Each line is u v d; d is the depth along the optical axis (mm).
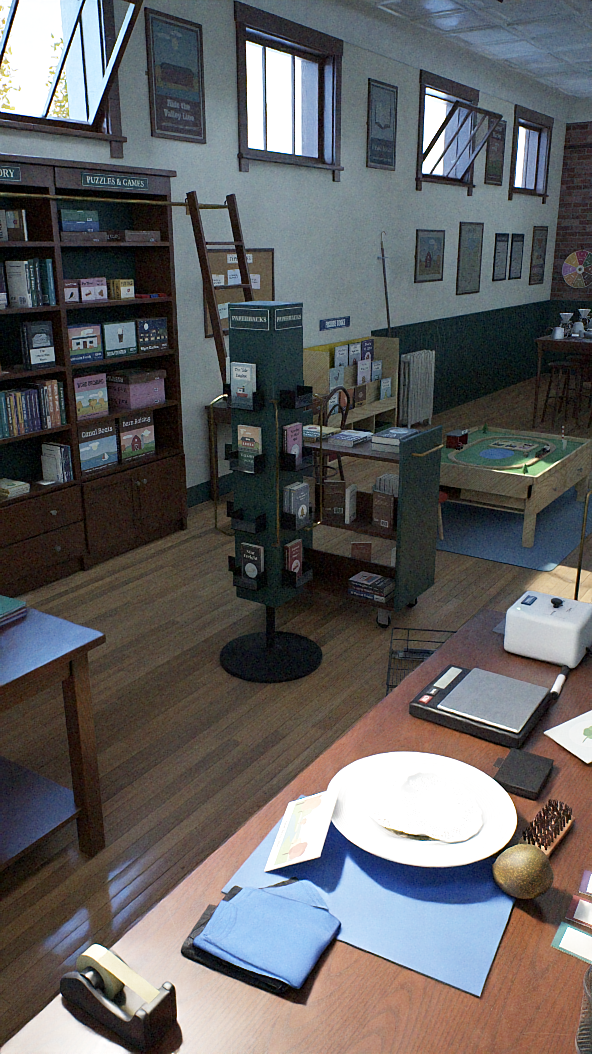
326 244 6957
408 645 3986
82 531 4808
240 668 3724
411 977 1084
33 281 4268
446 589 4630
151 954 1121
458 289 9277
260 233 6201
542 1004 1046
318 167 6590
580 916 1179
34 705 3480
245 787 2950
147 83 5040
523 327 11248
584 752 1532
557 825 1320
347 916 1178
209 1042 997
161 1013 993
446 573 4855
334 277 7149
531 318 11447
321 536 5475
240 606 4422
